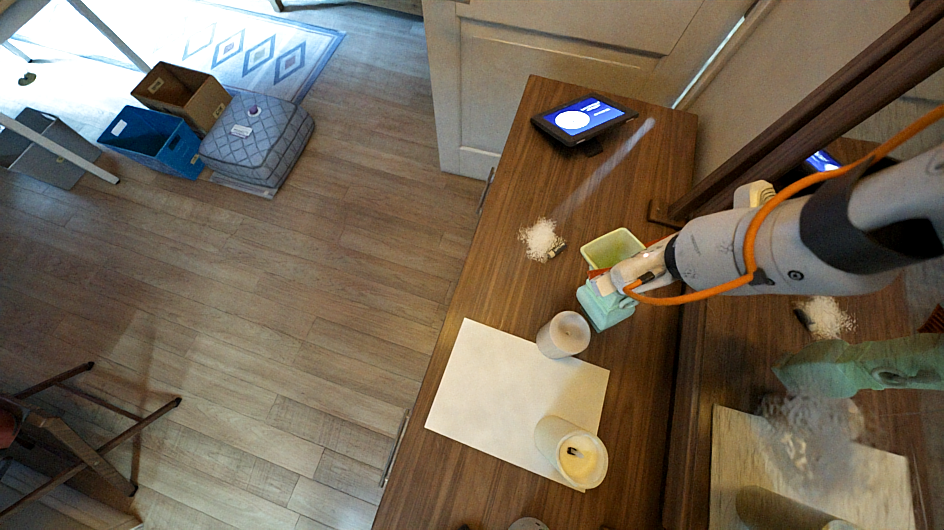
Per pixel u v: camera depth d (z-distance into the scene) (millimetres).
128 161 1820
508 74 1112
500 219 733
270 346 1471
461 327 646
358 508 1260
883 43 342
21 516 1088
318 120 1917
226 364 1444
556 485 557
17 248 1637
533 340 641
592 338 642
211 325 1503
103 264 1607
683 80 966
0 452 855
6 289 1562
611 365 625
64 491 1246
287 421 1366
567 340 543
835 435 292
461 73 1169
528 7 895
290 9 2259
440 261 1612
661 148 800
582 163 785
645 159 789
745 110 680
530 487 556
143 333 1490
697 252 259
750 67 707
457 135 1472
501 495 552
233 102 1700
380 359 1452
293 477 1295
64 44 2144
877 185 156
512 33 984
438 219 1692
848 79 373
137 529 1214
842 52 482
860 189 165
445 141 1535
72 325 1503
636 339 642
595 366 620
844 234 166
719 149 732
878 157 174
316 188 1757
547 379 612
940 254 154
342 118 1922
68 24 2212
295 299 1546
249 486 1284
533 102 851
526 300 669
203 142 1616
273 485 1285
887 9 430
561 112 801
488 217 734
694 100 932
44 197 1740
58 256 1622
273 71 2048
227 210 1711
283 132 1656
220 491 1278
